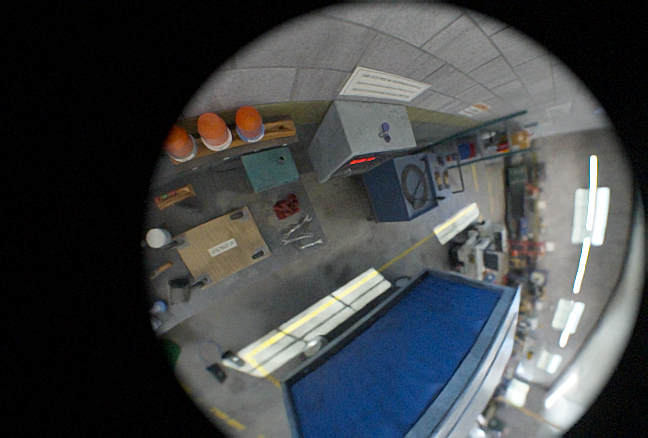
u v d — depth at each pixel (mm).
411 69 560
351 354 1600
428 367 1261
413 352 1440
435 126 1520
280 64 339
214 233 733
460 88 805
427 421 860
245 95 390
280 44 273
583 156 4158
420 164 1840
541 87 839
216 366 1272
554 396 7510
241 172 798
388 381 1247
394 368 1347
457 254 3706
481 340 1285
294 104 561
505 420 8797
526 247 7324
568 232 5618
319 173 1126
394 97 767
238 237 819
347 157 775
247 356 1520
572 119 2021
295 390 1311
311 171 1800
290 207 1010
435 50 459
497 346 1293
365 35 337
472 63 563
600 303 5341
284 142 627
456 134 2110
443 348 1379
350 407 1092
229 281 817
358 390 1223
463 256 3601
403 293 2340
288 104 544
